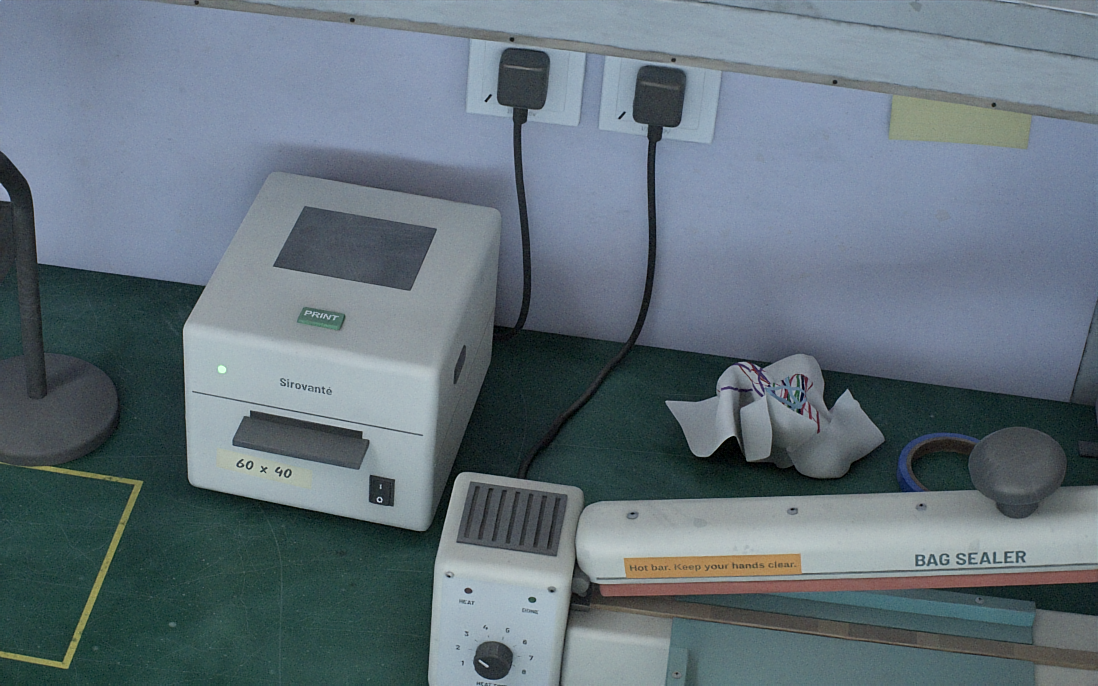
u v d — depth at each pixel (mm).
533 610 1346
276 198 1592
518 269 1712
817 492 1606
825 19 1296
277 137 1670
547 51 1585
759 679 1337
